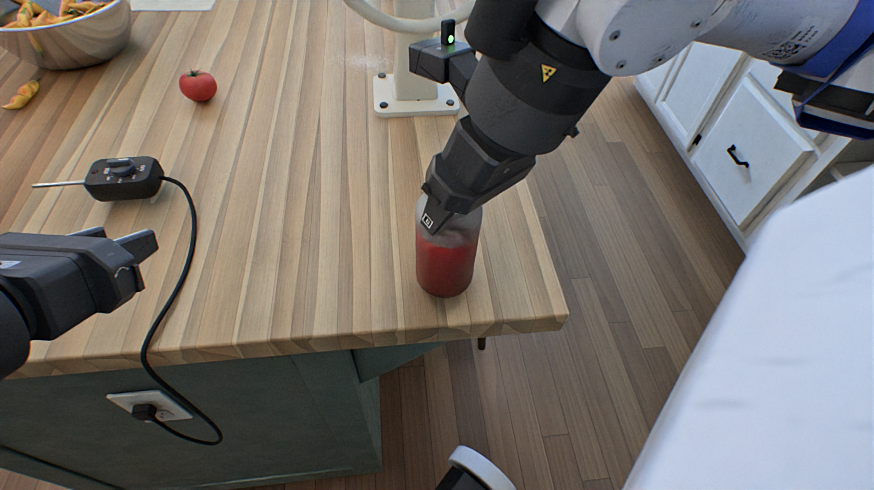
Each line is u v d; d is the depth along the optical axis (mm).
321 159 706
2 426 679
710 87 1793
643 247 1793
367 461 1079
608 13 222
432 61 366
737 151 1668
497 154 352
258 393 690
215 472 1025
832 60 326
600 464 1296
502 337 1530
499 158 351
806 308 68
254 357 579
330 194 661
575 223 1858
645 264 1742
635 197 1963
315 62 874
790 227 87
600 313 1601
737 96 1650
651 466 66
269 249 596
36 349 501
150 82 815
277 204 645
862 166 1368
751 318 74
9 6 836
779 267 80
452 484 1063
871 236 71
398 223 631
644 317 1598
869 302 62
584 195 1959
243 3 1010
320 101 798
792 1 285
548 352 1503
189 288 555
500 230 630
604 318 1590
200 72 762
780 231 88
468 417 1364
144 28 929
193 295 549
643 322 1585
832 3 295
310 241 606
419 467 1274
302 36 932
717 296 1663
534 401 1401
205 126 745
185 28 935
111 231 605
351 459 1046
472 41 280
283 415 779
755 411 60
